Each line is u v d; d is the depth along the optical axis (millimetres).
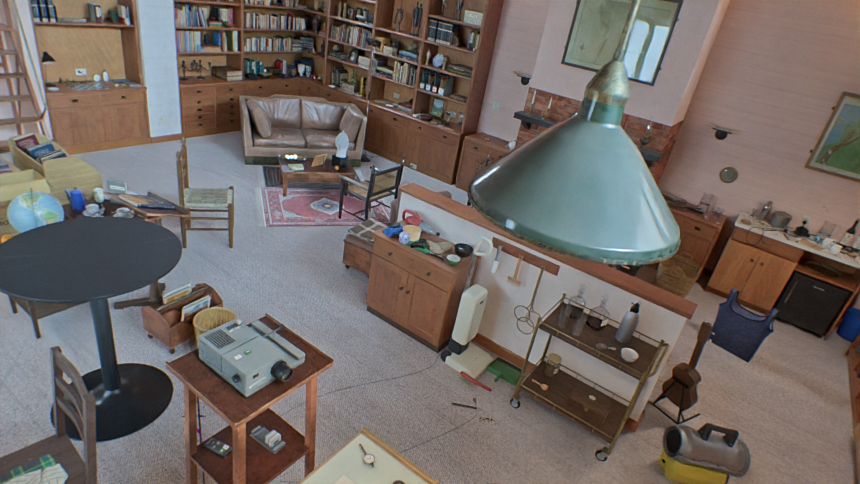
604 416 3398
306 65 8924
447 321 4017
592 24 5601
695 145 5899
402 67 7513
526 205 805
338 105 7580
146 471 2826
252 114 6684
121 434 2987
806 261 5478
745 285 5562
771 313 4508
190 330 3669
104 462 2833
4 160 4283
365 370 3807
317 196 6391
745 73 5426
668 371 4400
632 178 811
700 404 4086
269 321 2228
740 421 3985
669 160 6107
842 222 5312
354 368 3807
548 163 824
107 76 6640
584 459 3401
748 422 3990
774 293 5421
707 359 4653
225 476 2076
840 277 5215
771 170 5541
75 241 2797
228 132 7971
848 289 5052
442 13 7238
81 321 3776
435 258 3877
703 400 4135
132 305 3975
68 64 6293
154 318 3556
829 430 4062
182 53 6984
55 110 5987
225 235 5202
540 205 796
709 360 4645
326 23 8579
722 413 4033
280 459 2186
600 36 5589
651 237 795
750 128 5542
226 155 7116
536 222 787
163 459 2906
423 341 4166
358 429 3316
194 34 7038
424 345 4175
